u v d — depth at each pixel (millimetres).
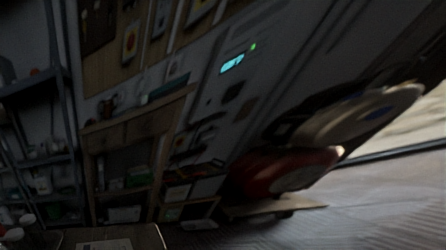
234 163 1392
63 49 1250
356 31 1153
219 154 1474
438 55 1110
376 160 1602
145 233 257
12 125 1568
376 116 955
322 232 1180
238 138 1403
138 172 1382
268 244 1170
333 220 1238
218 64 1137
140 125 1044
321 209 1328
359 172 1546
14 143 1706
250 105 1283
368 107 956
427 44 1145
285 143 1184
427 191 1292
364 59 1204
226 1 1077
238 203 1366
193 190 1347
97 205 1938
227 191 1489
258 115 1310
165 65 1213
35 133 1596
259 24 1069
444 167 1414
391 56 1219
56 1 1166
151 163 1516
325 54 1187
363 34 1159
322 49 1177
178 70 1189
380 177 1458
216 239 1284
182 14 1111
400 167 1495
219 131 1382
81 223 1984
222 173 1245
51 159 1366
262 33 1083
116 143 1124
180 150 1478
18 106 1497
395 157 1589
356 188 1421
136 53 1194
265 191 1230
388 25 1150
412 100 950
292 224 1268
